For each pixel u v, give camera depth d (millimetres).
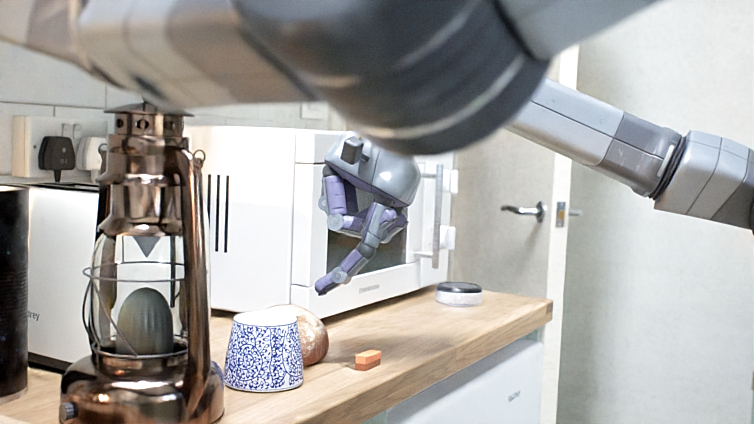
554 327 1987
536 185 2054
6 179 1214
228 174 1208
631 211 2718
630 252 2726
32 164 1208
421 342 1139
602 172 930
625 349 2749
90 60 413
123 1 375
